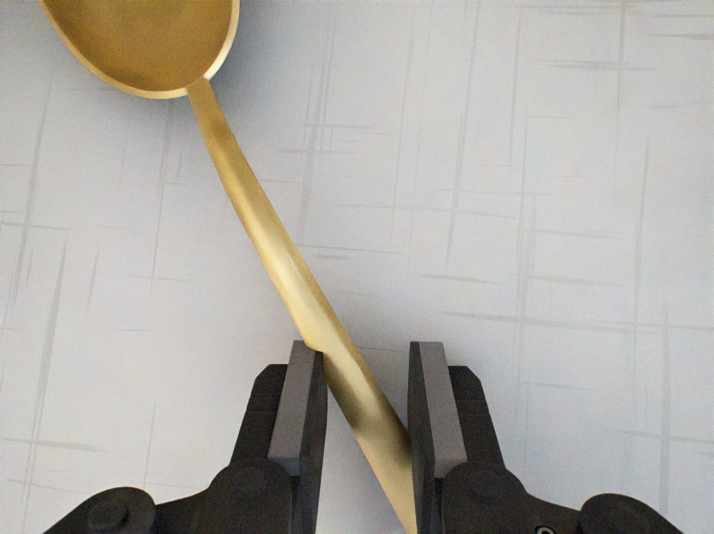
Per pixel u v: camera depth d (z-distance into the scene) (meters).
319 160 0.148
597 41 0.142
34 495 0.147
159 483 0.142
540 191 0.139
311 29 0.153
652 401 0.128
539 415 0.131
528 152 0.140
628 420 0.129
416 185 0.143
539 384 0.132
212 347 0.145
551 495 0.129
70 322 0.152
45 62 0.164
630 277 0.133
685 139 0.135
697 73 0.137
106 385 0.148
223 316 0.146
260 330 0.144
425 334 0.138
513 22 0.145
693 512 0.124
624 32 0.141
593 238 0.135
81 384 0.149
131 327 0.149
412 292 0.140
